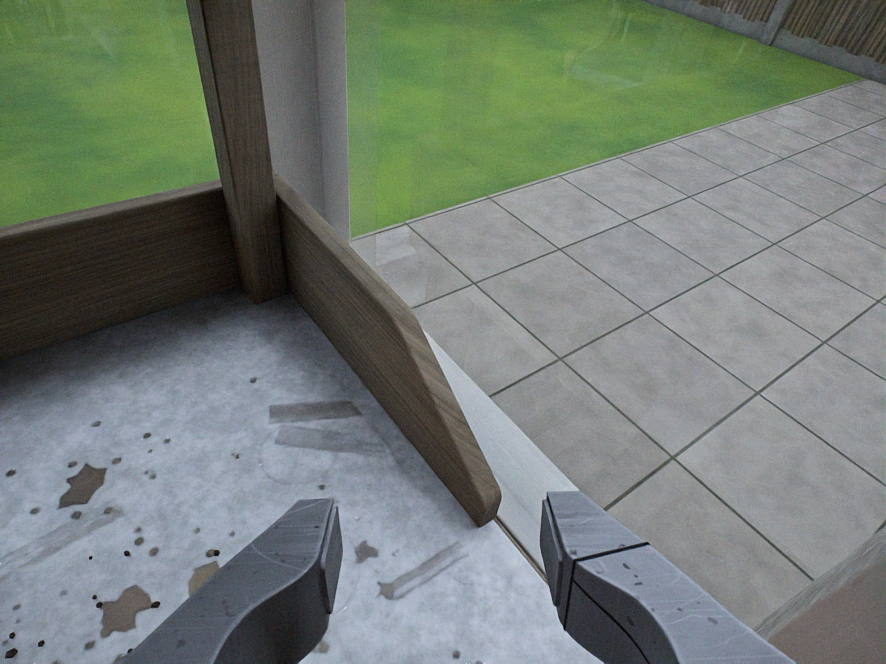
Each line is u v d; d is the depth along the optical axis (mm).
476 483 384
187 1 388
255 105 430
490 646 347
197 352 497
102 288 482
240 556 118
